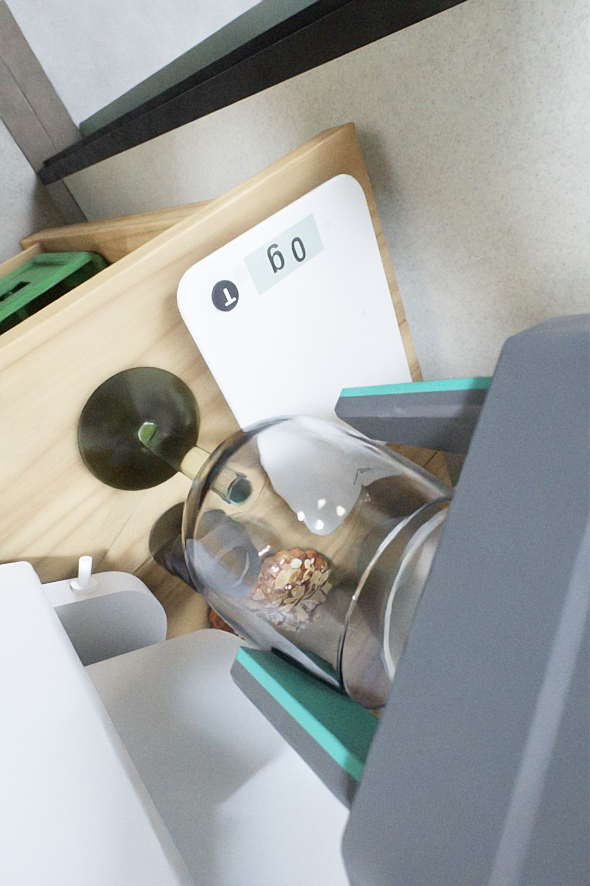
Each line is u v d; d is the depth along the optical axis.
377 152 0.377
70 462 0.269
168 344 0.288
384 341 0.383
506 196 0.329
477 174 0.333
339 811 0.181
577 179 0.292
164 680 0.207
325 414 0.361
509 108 0.293
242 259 0.285
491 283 0.381
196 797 0.164
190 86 0.510
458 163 0.337
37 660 0.192
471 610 0.075
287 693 0.112
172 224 0.462
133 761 0.168
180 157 0.568
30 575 0.248
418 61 0.313
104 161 0.709
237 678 0.129
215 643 0.240
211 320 0.282
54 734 0.161
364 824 0.073
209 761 0.176
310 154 0.317
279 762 0.184
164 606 0.335
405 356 0.405
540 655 0.066
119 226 0.569
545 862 0.059
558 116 0.278
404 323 0.421
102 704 0.179
